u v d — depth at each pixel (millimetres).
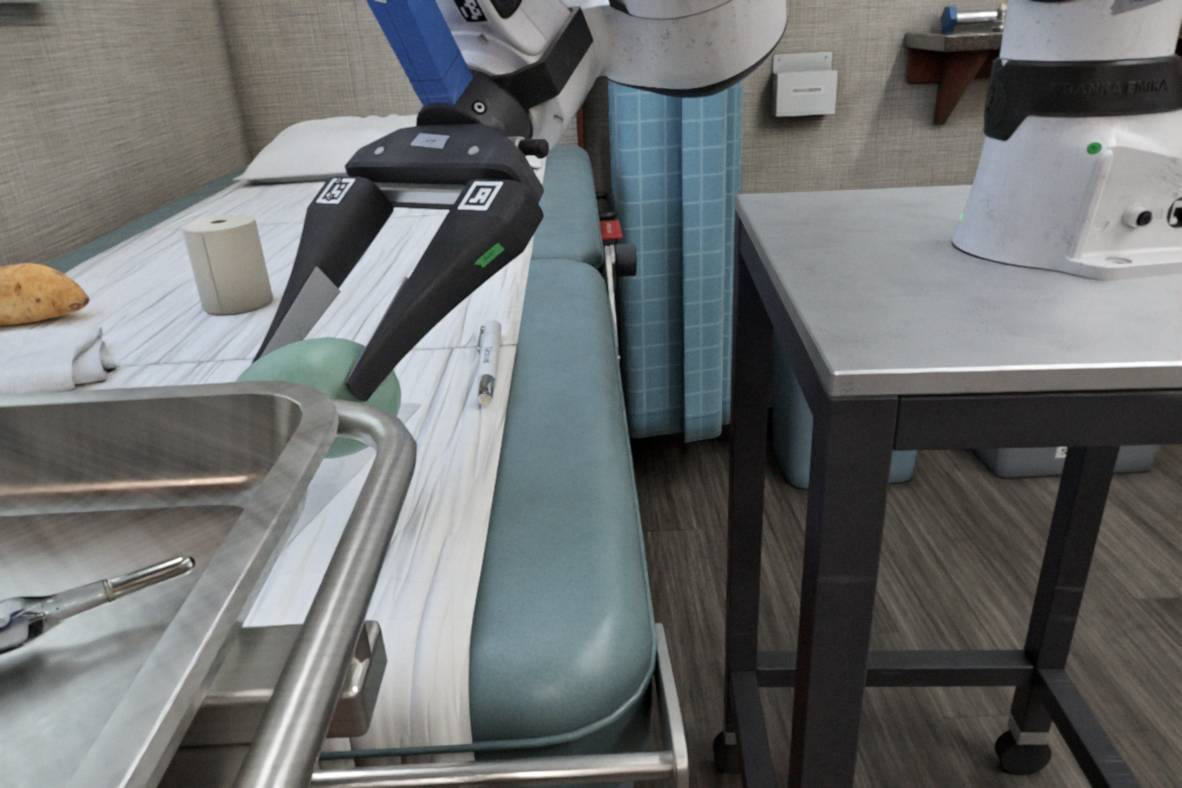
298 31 1621
